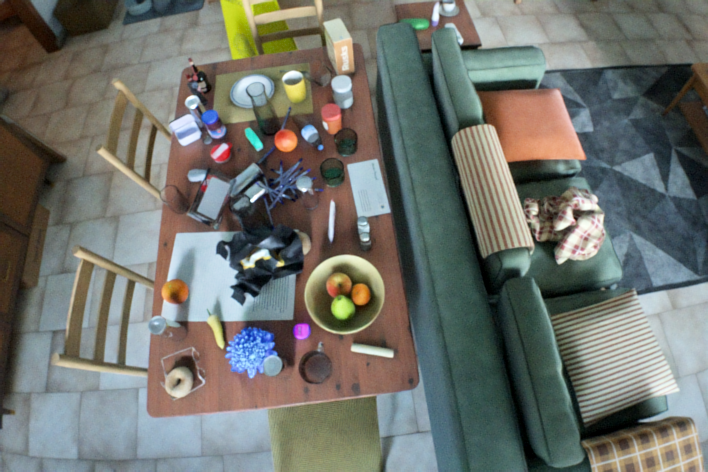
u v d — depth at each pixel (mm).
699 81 1956
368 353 1075
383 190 1310
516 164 1709
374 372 1064
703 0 2937
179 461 1617
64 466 1594
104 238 2109
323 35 1900
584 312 1334
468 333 1056
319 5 1765
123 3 3094
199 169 1377
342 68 1512
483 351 1034
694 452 1041
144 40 2841
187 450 1638
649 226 2019
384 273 1186
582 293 1461
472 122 1304
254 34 1832
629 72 2518
